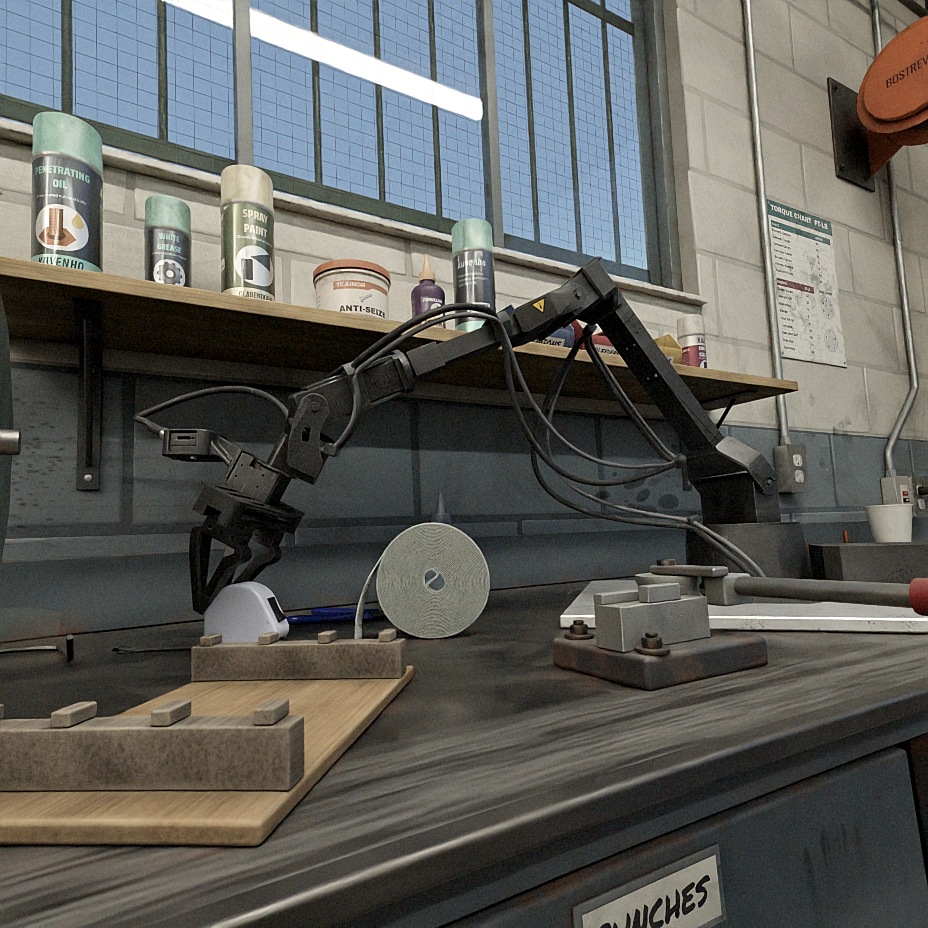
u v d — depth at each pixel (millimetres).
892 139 1786
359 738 291
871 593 344
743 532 666
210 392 610
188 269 741
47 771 227
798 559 666
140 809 206
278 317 685
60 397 742
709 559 686
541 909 238
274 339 757
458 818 206
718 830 292
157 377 799
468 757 260
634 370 721
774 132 1631
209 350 790
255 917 161
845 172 1776
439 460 996
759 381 1131
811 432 1559
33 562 689
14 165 749
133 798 215
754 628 533
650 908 263
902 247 1868
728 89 1543
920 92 1599
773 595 391
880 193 1891
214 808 203
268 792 213
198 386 822
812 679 369
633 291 1284
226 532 531
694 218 1417
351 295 791
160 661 512
